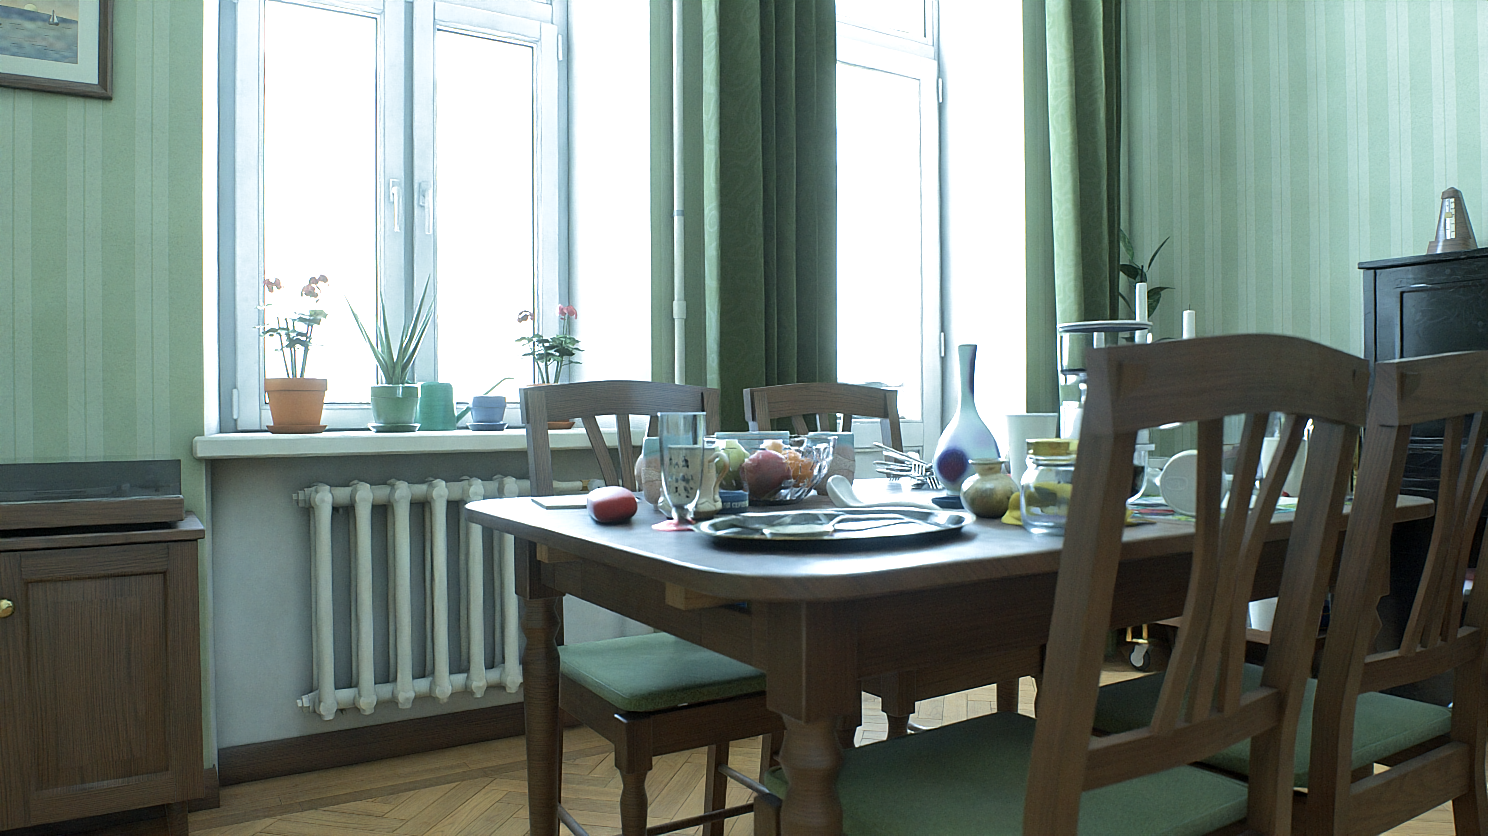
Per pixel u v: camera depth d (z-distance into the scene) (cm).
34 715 171.8
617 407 195.2
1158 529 115.1
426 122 283.4
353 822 213.8
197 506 219.8
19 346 201.7
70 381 206.7
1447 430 109.1
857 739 268.3
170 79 215.9
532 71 303.2
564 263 308.2
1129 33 387.6
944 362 390.8
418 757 255.4
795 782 94.3
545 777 156.2
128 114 211.7
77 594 175.0
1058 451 108.8
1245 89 347.1
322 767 246.0
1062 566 80.6
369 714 253.1
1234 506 87.2
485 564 269.1
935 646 103.0
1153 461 356.6
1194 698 90.6
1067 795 82.2
